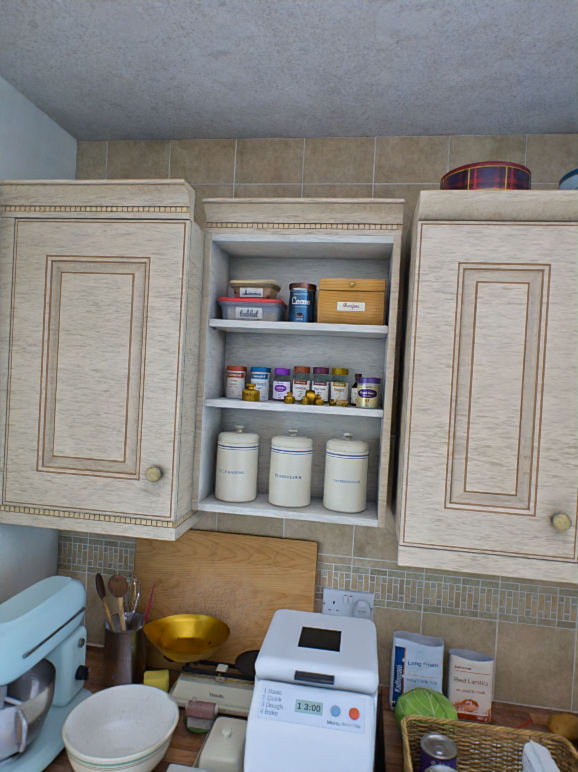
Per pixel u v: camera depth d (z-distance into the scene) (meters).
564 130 1.357
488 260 1.086
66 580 1.268
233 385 1.427
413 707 1.184
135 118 1.417
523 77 1.136
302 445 1.324
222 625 1.412
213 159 1.514
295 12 0.972
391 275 1.260
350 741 0.910
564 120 1.307
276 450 1.335
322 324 1.280
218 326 1.325
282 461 1.324
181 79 1.215
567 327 1.064
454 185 1.194
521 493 1.088
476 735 1.109
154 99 1.312
